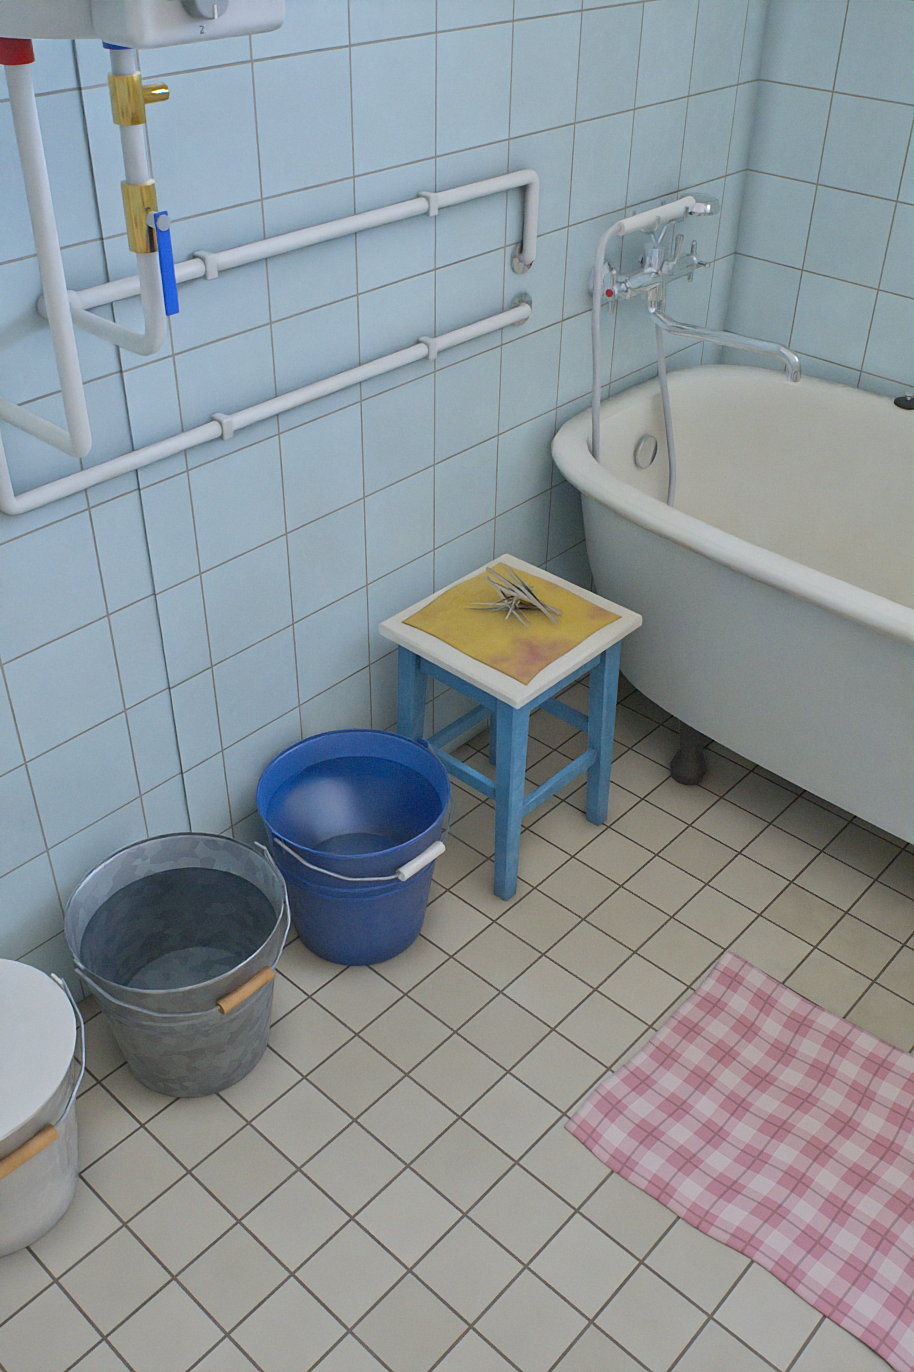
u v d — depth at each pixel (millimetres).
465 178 1691
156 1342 1408
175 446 1478
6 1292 1452
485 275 1805
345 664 1937
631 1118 1658
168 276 1129
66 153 1252
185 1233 1517
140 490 1497
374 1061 1729
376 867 1706
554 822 2134
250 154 1414
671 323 2042
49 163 1242
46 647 1492
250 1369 1386
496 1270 1485
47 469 1391
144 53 1265
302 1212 1542
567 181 1856
